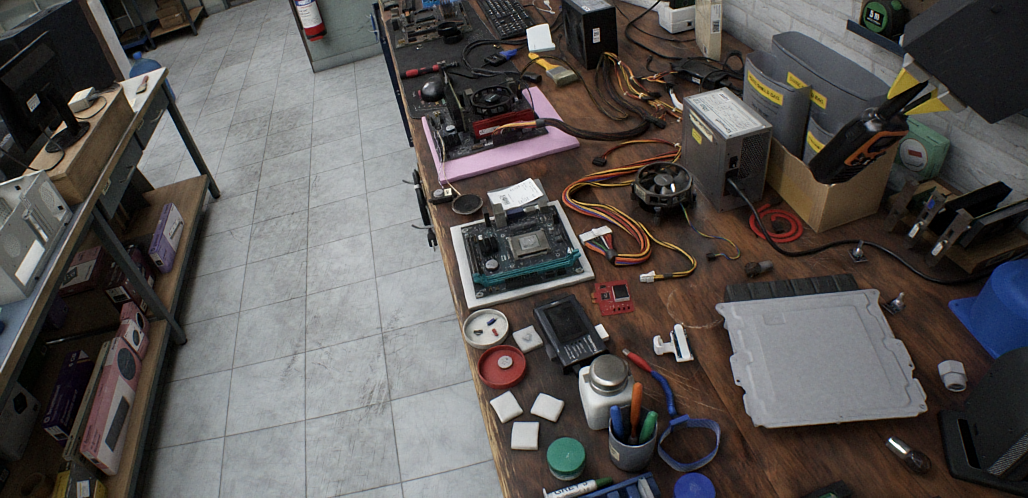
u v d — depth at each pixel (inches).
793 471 21.79
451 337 78.55
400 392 72.78
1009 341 22.34
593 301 32.36
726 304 28.14
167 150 145.96
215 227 112.16
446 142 47.53
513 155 45.12
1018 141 27.85
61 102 71.26
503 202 40.88
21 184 63.14
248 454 68.83
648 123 44.76
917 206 30.30
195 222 104.82
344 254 97.54
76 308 89.33
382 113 135.69
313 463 66.35
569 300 31.82
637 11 64.04
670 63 51.58
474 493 59.55
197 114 160.59
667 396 26.19
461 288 35.54
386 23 76.88
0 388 45.22
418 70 60.88
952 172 32.65
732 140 32.43
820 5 41.41
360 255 96.49
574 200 38.63
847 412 21.98
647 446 22.39
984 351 23.46
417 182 47.79
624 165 40.86
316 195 113.76
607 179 41.00
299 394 75.46
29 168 65.25
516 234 37.69
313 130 136.30
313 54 162.36
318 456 67.05
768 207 35.00
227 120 152.24
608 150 43.39
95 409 62.82
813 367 23.95
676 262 33.29
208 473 67.29
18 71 65.43
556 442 24.77
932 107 17.22
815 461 21.84
